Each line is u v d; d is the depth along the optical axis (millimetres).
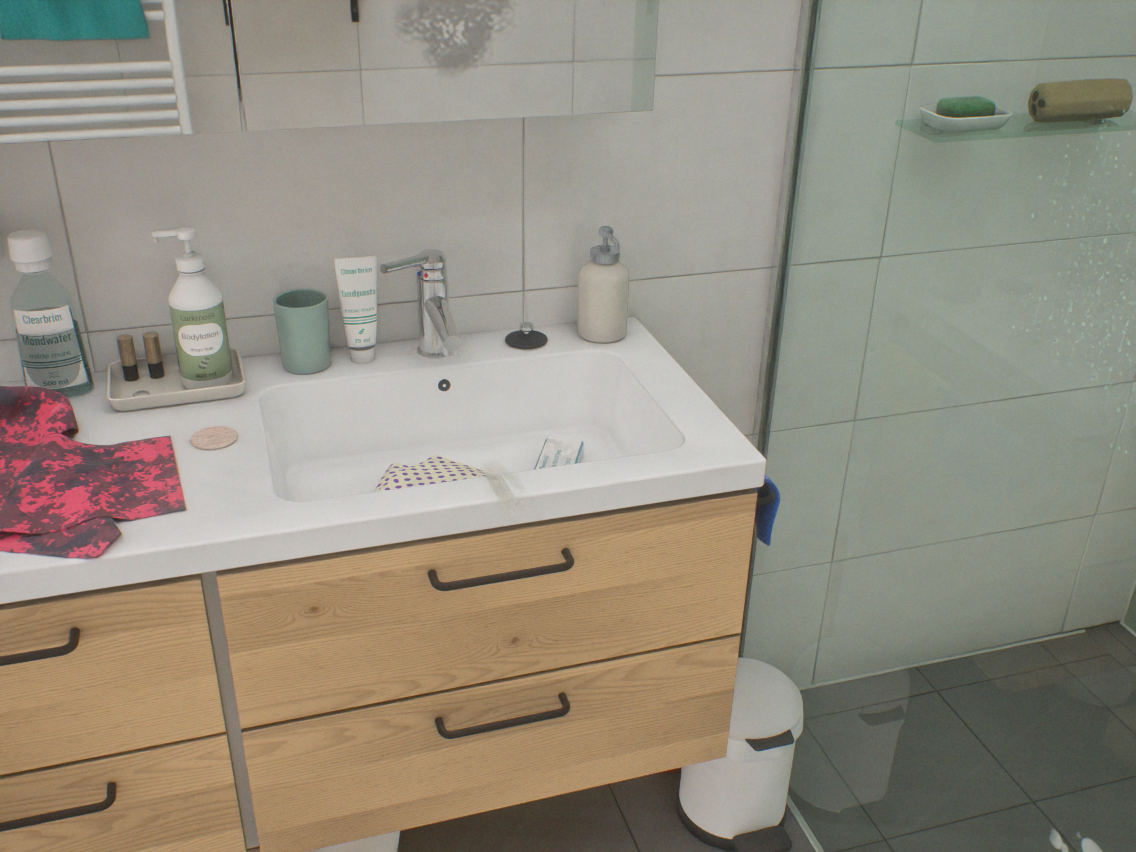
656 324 1768
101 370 1534
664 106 1603
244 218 1497
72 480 1253
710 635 1477
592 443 1624
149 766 1300
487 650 1373
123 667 1228
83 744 1258
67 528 1192
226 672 1296
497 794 1494
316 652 1297
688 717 1537
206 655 1253
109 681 1230
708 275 1755
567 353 1622
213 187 1466
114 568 1166
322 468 1545
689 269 1739
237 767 1365
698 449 1382
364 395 1549
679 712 1527
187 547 1181
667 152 1637
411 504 1258
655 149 1629
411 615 1314
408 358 1591
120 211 1445
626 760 1540
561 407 1644
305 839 1427
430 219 1576
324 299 1517
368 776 1410
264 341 1585
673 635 1457
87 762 1273
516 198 1600
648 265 1714
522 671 1406
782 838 1876
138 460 1322
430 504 1259
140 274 1489
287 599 1251
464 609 1333
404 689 1362
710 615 1460
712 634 1477
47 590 1155
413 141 1517
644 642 1447
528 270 1657
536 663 1407
